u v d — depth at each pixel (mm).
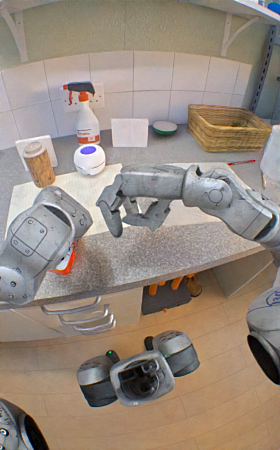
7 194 502
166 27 494
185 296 1118
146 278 367
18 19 343
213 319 1107
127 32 488
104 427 676
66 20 407
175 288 1123
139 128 609
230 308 1149
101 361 446
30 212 151
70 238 186
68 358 930
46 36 428
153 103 708
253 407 711
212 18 476
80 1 367
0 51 405
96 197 500
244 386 816
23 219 145
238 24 494
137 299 601
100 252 400
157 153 641
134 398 288
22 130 640
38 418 651
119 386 332
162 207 266
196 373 898
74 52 499
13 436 54
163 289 1146
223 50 579
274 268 1330
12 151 653
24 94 546
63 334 831
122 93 650
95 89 587
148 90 663
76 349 970
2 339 765
